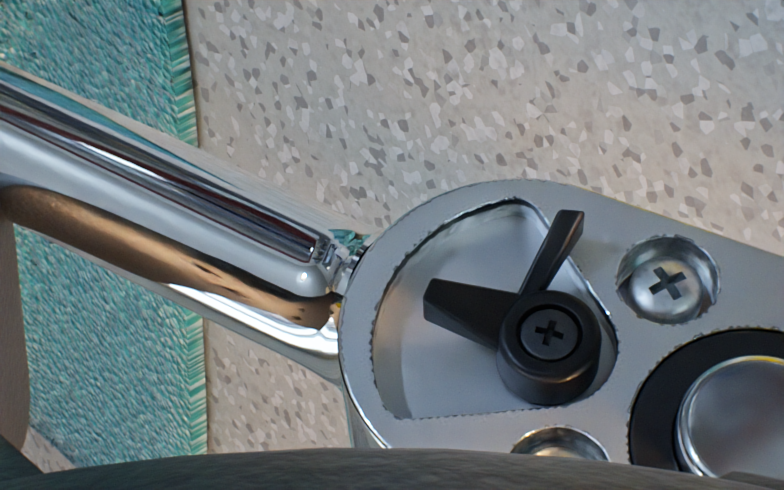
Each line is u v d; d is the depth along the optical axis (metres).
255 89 0.401
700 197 0.319
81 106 0.166
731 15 0.298
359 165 0.385
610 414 0.147
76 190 0.162
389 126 0.373
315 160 0.396
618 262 0.153
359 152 0.383
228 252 0.158
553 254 0.150
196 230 0.159
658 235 0.154
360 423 0.149
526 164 0.348
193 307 0.162
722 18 0.300
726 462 0.142
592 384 0.151
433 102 0.360
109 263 0.164
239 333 0.162
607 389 0.148
